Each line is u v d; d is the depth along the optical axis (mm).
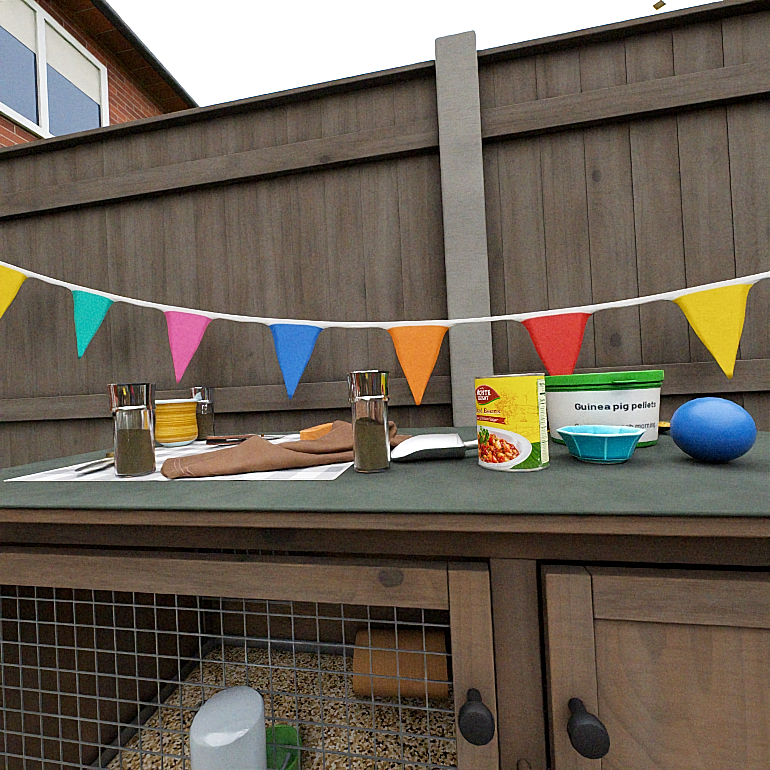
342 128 981
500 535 322
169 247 1072
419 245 944
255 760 592
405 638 730
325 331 990
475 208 870
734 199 820
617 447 384
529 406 379
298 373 890
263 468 429
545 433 391
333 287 984
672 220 843
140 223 1090
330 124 986
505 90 906
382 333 961
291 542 356
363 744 625
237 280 1034
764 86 791
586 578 291
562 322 785
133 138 1094
